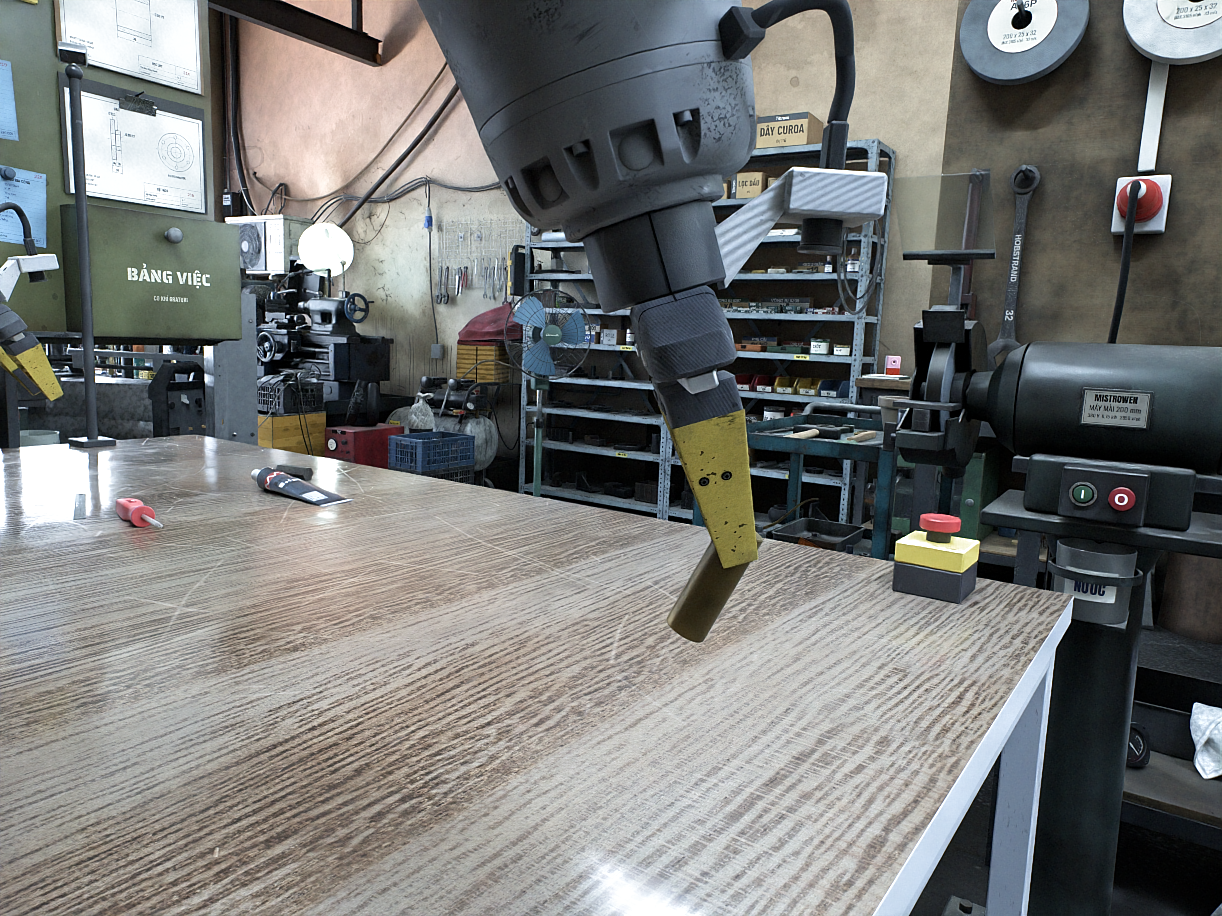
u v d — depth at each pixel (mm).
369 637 713
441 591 843
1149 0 1406
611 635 740
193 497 1232
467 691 615
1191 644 3227
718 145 293
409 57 5813
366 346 5131
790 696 630
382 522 1124
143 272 1893
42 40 1777
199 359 3305
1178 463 1183
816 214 316
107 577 847
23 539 974
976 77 1598
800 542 2201
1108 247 1510
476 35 288
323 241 5658
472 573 909
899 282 4216
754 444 1886
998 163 1591
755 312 4466
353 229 6267
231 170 6964
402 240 6011
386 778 494
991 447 3895
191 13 2013
